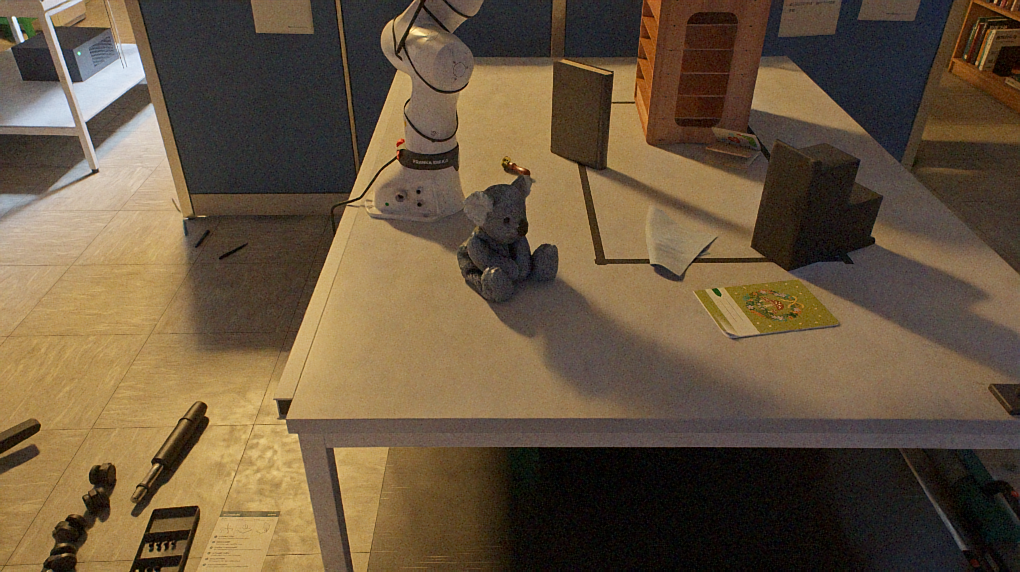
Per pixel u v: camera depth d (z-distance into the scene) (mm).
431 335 1305
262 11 2784
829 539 1598
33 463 2087
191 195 3177
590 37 2867
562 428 1144
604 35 2865
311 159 3102
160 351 2493
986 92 4584
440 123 1567
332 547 1304
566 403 1161
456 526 1619
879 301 1396
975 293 1419
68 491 2005
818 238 1470
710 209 1699
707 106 2046
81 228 3178
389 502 1673
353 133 3045
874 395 1181
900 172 1861
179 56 2867
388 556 1556
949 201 3408
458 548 1572
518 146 1996
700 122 2108
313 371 1224
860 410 1153
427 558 1552
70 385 2354
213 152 3076
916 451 2132
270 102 2970
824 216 1442
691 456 1791
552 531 1609
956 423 1141
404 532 1606
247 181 3148
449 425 1140
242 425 2206
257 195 3185
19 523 1921
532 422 1137
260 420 2223
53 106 3711
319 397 1172
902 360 1254
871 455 1799
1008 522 1802
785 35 2885
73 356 2472
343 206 3223
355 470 2061
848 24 2873
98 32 4183
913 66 2968
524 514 1646
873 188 1788
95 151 3837
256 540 1871
